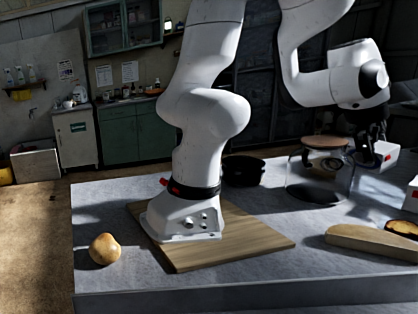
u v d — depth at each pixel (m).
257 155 2.778
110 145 2.981
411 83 1.704
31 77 3.180
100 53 2.859
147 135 2.903
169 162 3.026
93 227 0.770
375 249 0.511
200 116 0.511
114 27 2.766
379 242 0.507
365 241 0.517
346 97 0.584
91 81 3.258
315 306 0.441
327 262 0.517
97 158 3.085
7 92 3.313
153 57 3.100
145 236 0.690
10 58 3.246
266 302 0.447
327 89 0.601
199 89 0.562
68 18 3.089
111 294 0.471
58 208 2.505
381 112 0.625
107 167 3.154
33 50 3.189
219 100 0.484
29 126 3.535
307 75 0.643
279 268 0.524
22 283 1.686
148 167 3.004
